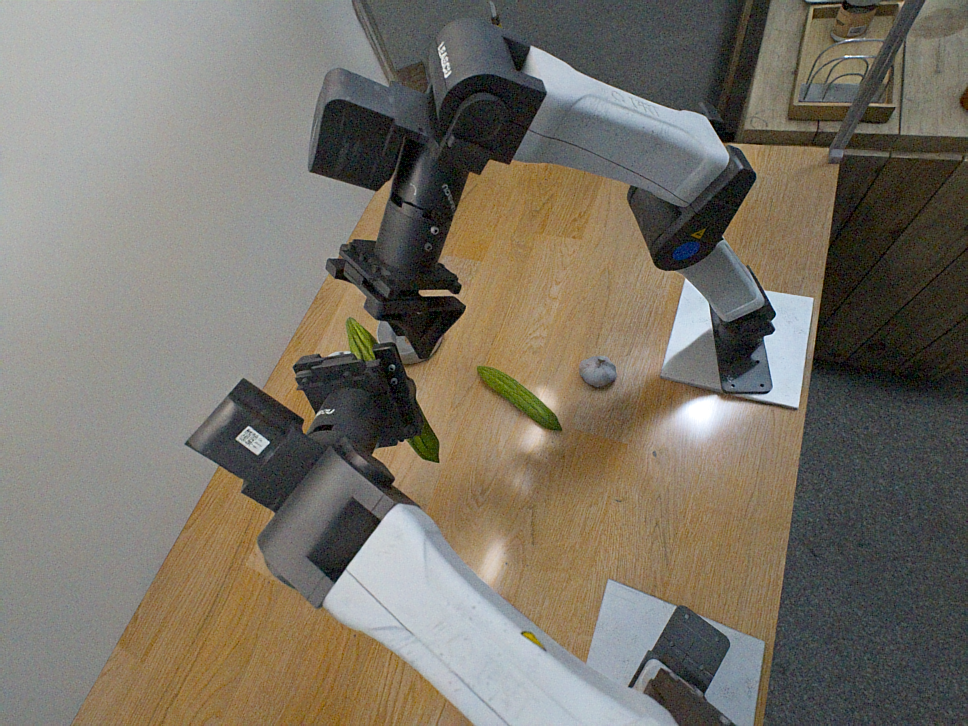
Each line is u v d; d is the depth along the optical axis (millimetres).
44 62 542
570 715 209
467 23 304
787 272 784
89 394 666
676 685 257
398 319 394
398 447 823
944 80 888
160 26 640
